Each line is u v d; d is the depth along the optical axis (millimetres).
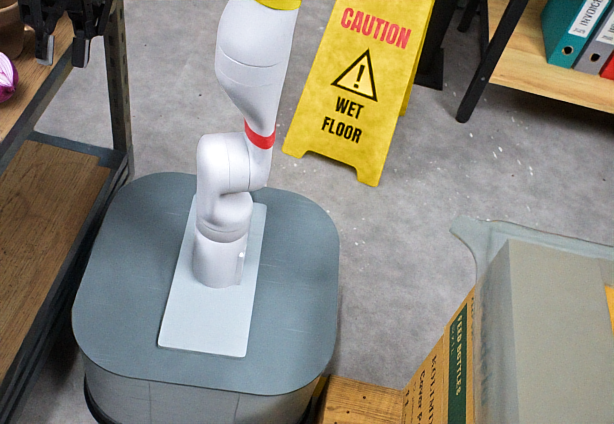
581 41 1930
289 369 1078
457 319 1003
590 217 1893
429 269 1655
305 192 1743
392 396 1252
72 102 1792
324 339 1126
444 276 1650
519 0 1707
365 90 1653
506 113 2136
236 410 1105
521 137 2070
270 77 767
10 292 1112
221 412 1117
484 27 2075
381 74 1619
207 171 899
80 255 1226
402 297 1583
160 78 1924
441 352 1066
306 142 1780
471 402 847
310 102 1712
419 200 1805
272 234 1251
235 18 721
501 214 1831
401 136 1963
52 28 770
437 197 1826
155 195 1258
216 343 1072
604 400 730
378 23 1552
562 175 1989
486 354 837
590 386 738
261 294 1160
